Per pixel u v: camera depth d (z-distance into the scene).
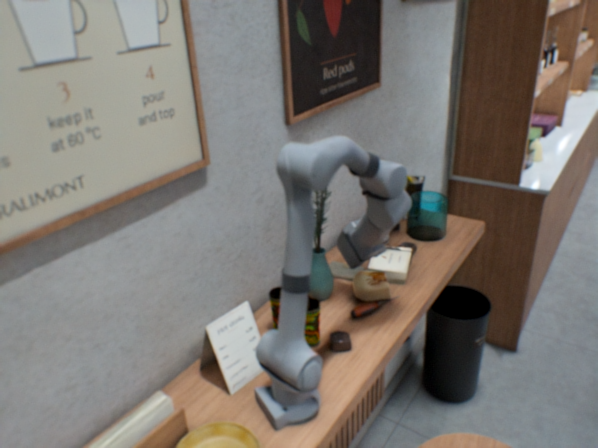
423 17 1.610
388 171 0.869
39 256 0.696
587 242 3.248
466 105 2.041
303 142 1.187
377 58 1.390
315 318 1.001
